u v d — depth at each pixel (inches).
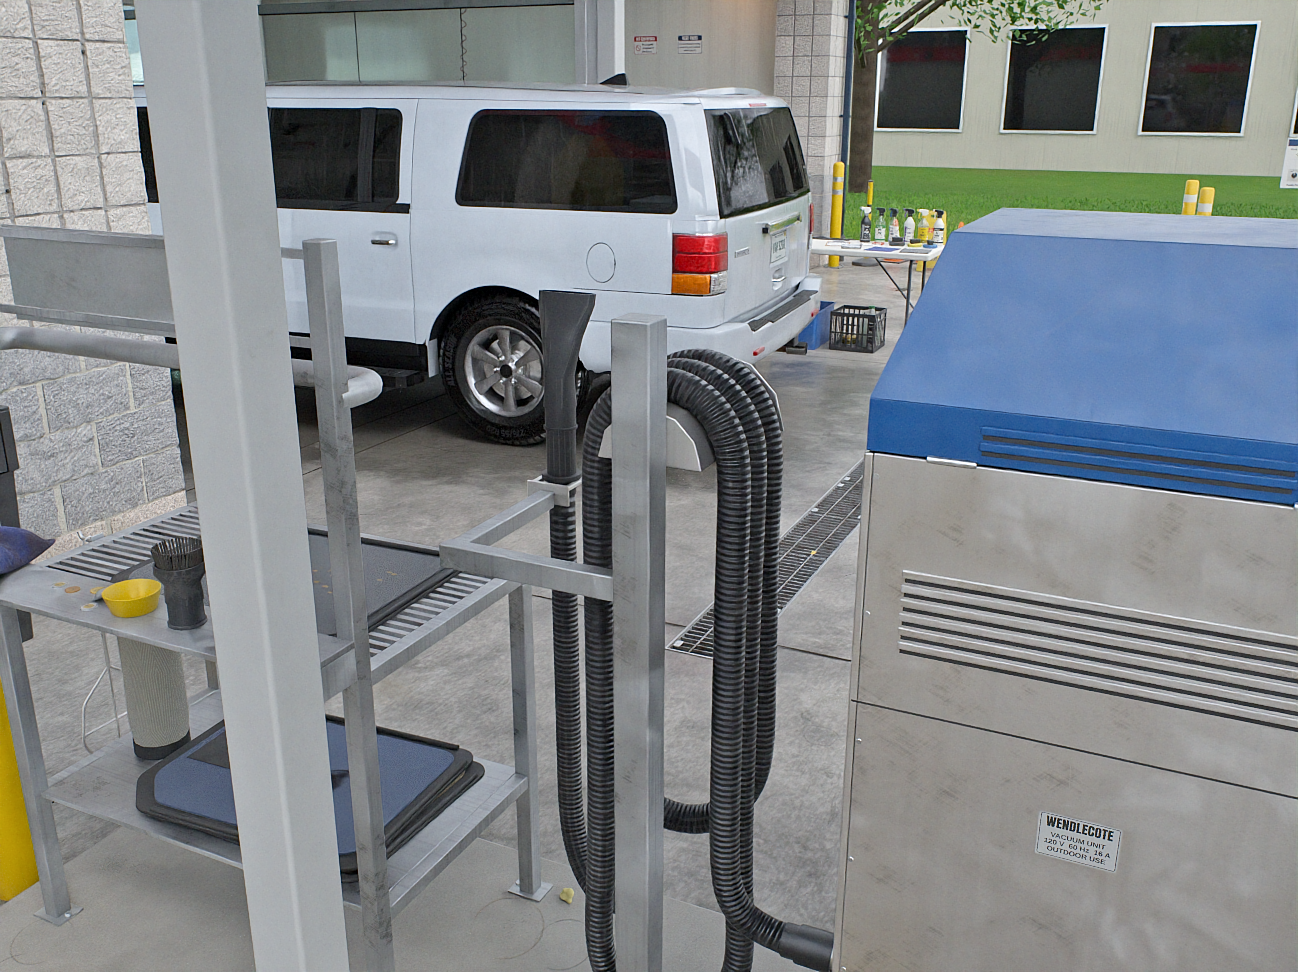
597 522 70.58
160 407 191.05
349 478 69.93
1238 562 51.96
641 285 220.98
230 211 54.42
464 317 237.80
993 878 61.73
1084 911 60.00
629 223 219.05
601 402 68.20
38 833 94.23
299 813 64.98
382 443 245.62
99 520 183.78
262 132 55.53
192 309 56.28
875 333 331.52
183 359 57.50
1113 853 58.39
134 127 179.14
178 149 53.81
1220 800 55.33
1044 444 54.22
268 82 258.00
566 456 83.15
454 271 234.62
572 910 98.01
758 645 72.31
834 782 124.86
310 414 267.96
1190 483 51.97
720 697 70.37
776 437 70.48
